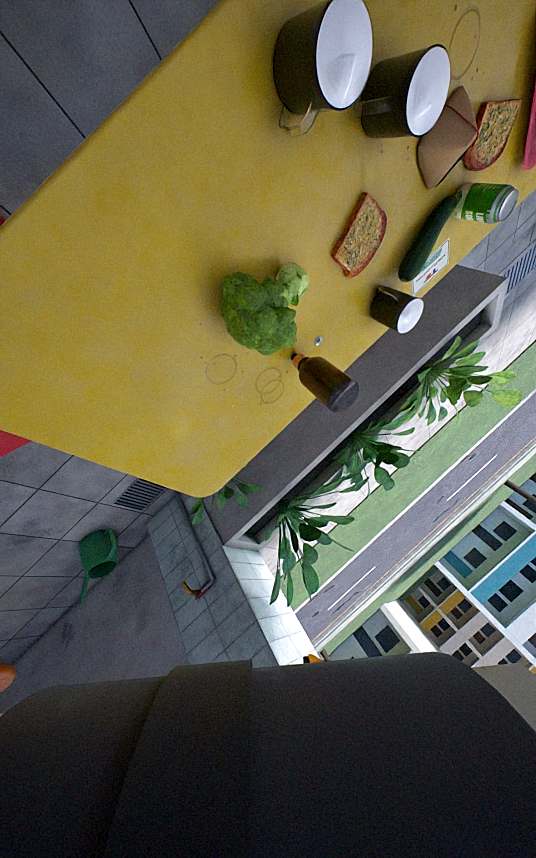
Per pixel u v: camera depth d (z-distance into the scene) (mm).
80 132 797
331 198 507
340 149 468
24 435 468
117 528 1785
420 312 687
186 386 575
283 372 695
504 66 534
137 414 554
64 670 1796
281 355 660
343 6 298
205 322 518
